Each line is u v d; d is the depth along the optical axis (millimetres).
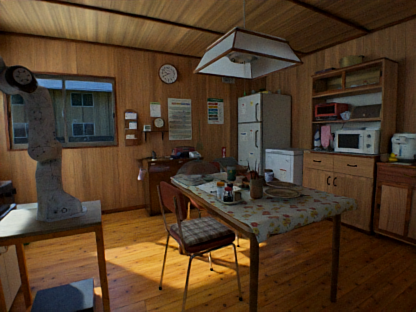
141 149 3212
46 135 974
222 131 3826
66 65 2696
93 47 2821
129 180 3164
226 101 3820
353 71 2463
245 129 3722
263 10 2135
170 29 2526
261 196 1376
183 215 1208
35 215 1067
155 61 3210
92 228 993
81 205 1128
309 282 1597
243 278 1669
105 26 2396
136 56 3082
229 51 1230
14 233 862
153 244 2207
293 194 1364
